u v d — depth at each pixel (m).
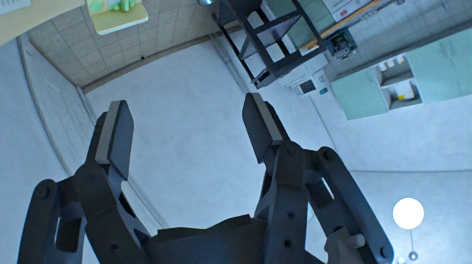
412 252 1.190
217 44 2.427
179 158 1.971
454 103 1.351
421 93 1.430
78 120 1.160
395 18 1.482
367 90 1.932
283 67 1.354
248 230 0.053
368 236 0.054
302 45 2.057
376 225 0.058
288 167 0.071
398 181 2.197
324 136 3.129
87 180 0.050
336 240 0.060
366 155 2.737
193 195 1.969
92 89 1.628
